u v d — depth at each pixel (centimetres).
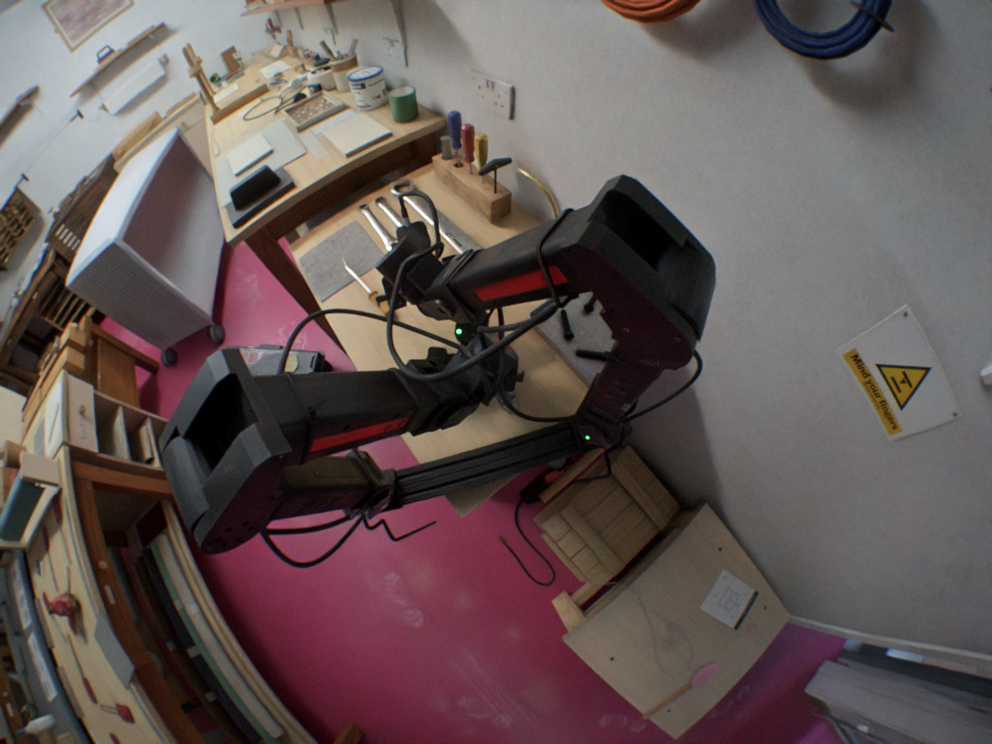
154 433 117.4
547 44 41.4
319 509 29.5
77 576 33.2
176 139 108.7
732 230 41.0
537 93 52.2
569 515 98.7
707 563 80.8
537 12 36.7
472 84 61.9
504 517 126.8
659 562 82.0
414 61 70.7
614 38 32.5
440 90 73.3
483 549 122.0
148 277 98.0
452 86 68.6
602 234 18.0
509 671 102.3
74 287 70.7
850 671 62.3
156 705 27.4
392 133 78.2
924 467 22.7
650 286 18.4
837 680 64.9
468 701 96.2
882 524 32.9
